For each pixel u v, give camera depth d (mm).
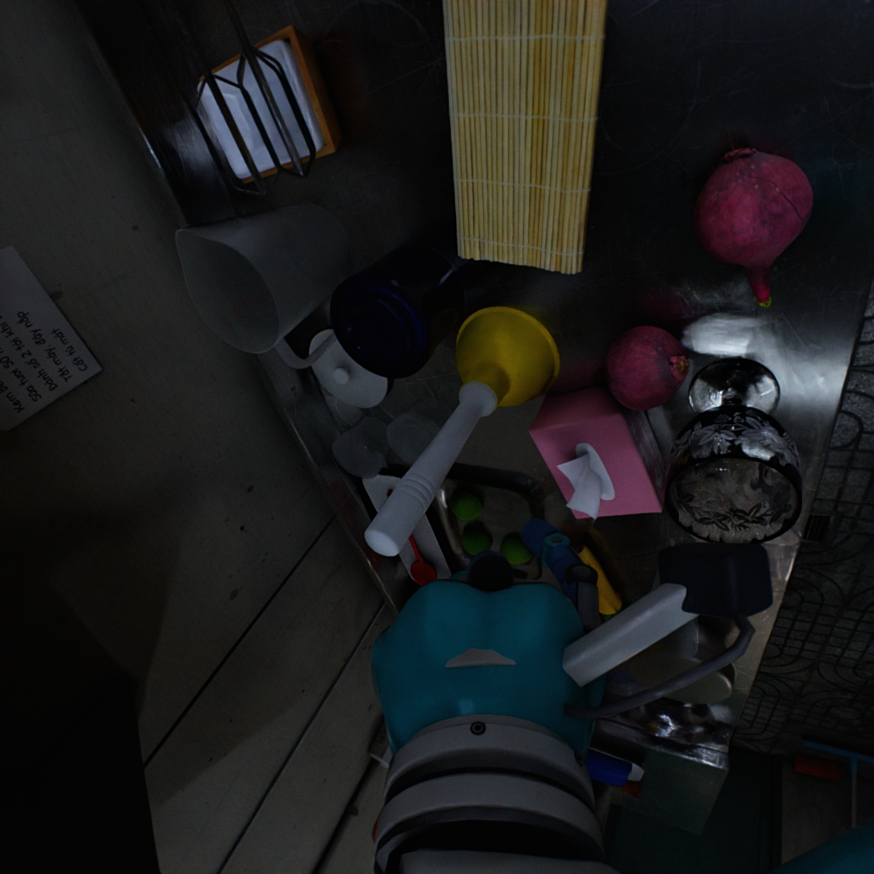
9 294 380
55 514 429
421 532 806
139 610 508
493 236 420
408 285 413
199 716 582
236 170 437
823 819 2197
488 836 100
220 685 609
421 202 436
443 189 420
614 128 334
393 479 739
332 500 726
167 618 539
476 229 422
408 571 895
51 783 418
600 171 357
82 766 425
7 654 398
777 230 278
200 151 481
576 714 129
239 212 531
